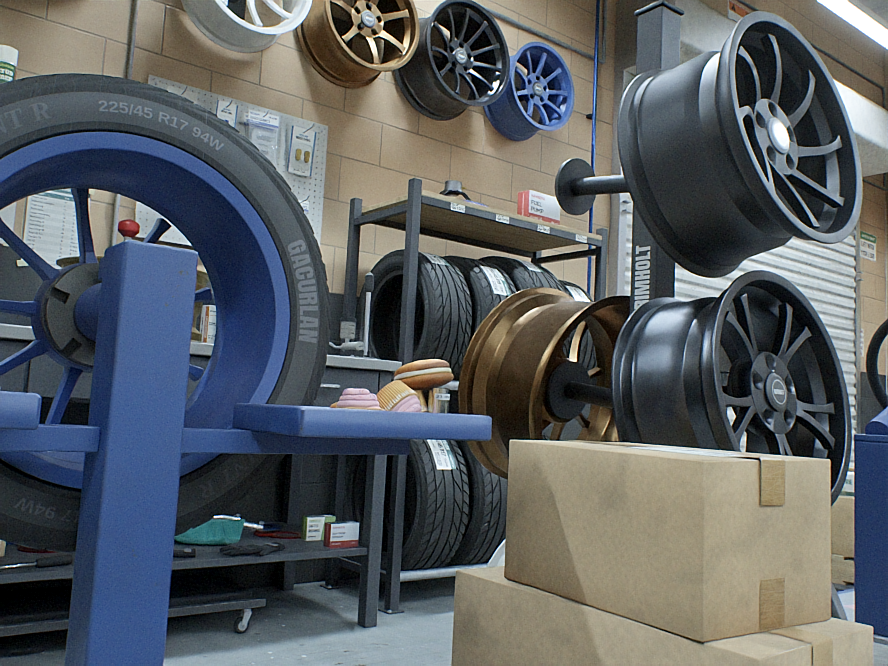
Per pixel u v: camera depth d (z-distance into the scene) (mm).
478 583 1188
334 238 3511
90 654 899
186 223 1246
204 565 2392
